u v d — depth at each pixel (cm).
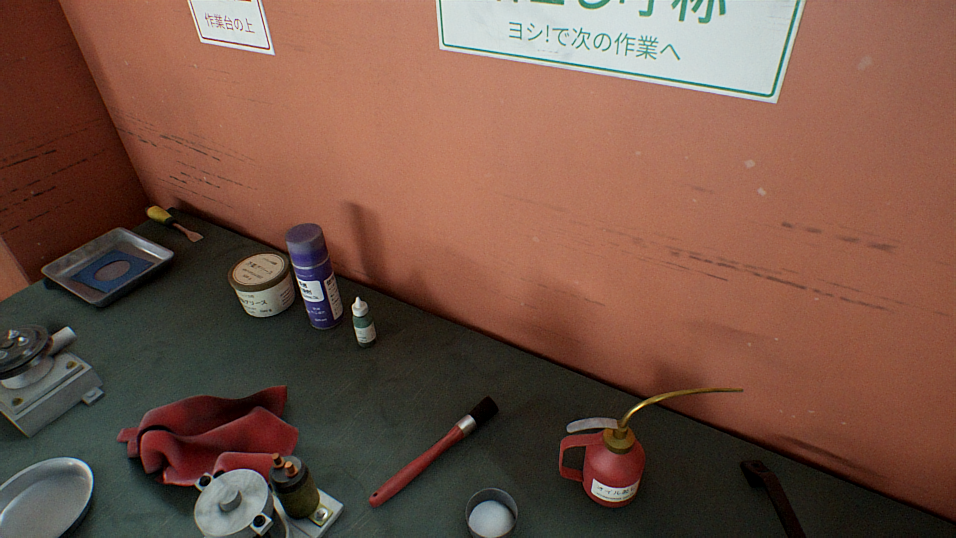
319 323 103.3
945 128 49.5
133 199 147.1
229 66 99.8
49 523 74.0
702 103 60.0
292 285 109.9
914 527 70.5
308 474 64.0
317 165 102.2
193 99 111.9
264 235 127.2
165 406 82.3
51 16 118.5
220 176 123.1
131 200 146.7
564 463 80.4
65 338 93.7
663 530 72.1
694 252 70.7
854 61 50.5
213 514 55.5
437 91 78.2
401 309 107.9
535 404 88.9
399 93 82.1
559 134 71.6
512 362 96.1
